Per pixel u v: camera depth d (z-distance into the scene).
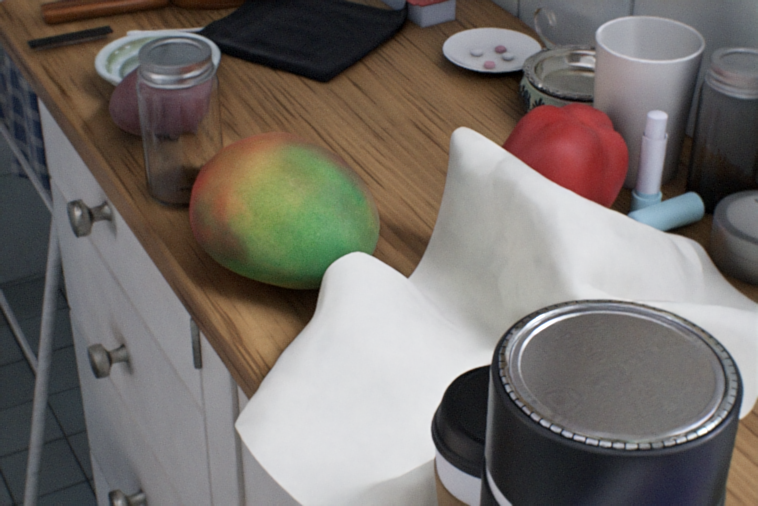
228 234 0.804
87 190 1.174
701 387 0.343
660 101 0.902
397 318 0.761
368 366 0.737
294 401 0.732
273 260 0.796
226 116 1.030
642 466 0.325
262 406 0.739
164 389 1.110
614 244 0.747
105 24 1.165
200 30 1.139
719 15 0.954
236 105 1.045
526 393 0.341
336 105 1.046
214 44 1.079
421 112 1.037
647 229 0.780
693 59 0.893
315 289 0.845
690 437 0.327
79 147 1.021
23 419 2.027
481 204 0.797
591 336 0.361
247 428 0.736
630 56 0.956
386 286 0.779
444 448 0.581
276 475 0.705
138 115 0.967
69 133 1.039
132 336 1.165
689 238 0.895
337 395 0.733
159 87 0.870
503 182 0.781
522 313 0.783
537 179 0.770
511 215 0.773
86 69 1.094
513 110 1.041
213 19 1.175
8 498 1.890
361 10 1.187
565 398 0.340
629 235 0.759
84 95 1.057
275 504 0.915
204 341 0.963
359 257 0.791
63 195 1.283
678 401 0.339
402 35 1.151
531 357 0.353
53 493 1.899
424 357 0.746
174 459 1.143
